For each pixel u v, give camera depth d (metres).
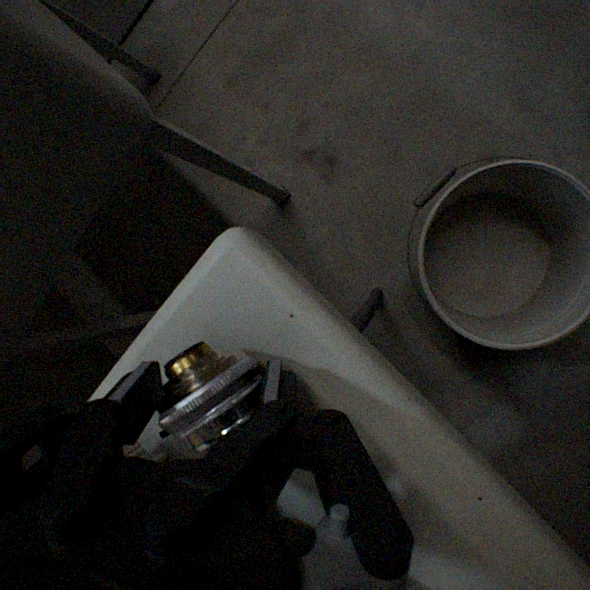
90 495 0.084
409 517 0.181
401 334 0.890
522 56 0.736
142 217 1.065
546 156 0.750
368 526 0.083
